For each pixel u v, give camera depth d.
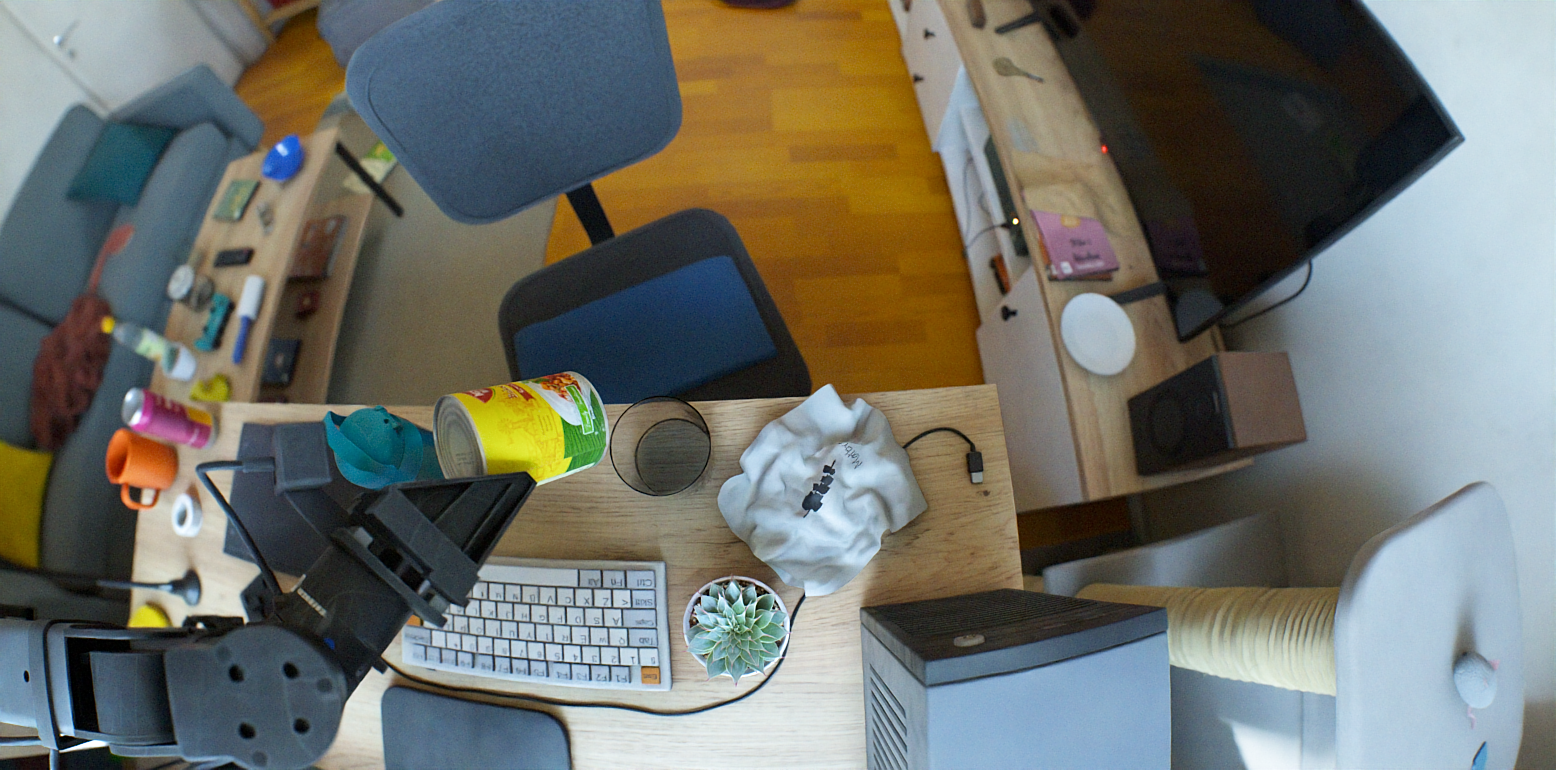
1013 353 1.017
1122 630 0.231
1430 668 0.153
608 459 0.531
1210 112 0.616
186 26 1.621
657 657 0.436
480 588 0.459
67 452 0.792
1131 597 0.511
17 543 0.591
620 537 0.500
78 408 0.812
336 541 0.220
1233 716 0.389
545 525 0.504
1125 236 0.909
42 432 0.763
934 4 1.251
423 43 0.501
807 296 1.406
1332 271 0.573
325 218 1.377
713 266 0.909
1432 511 0.199
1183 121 0.681
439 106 0.578
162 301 1.165
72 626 0.106
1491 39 0.233
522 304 0.903
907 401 0.547
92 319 0.914
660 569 0.475
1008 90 1.062
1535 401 0.233
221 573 0.462
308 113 1.858
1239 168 0.577
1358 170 0.378
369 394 1.319
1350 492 0.523
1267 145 0.516
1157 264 0.800
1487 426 0.300
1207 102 0.617
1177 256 0.743
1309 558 0.587
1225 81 0.570
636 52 0.662
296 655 0.137
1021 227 1.043
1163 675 0.217
